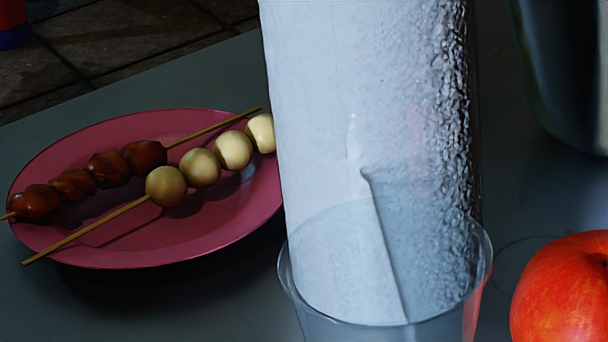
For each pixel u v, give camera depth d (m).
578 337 0.608
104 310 0.754
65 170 0.854
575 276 0.617
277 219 0.812
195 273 0.775
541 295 0.621
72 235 0.779
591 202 0.795
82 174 0.816
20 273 0.791
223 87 0.951
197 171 0.806
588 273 0.617
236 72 0.968
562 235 0.771
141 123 0.888
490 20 0.997
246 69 0.970
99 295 0.766
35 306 0.763
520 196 0.807
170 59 2.592
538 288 0.624
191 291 0.761
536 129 0.867
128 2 2.821
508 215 0.792
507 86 0.915
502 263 0.755
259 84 0.950
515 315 0.635
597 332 0.606
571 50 0.767
